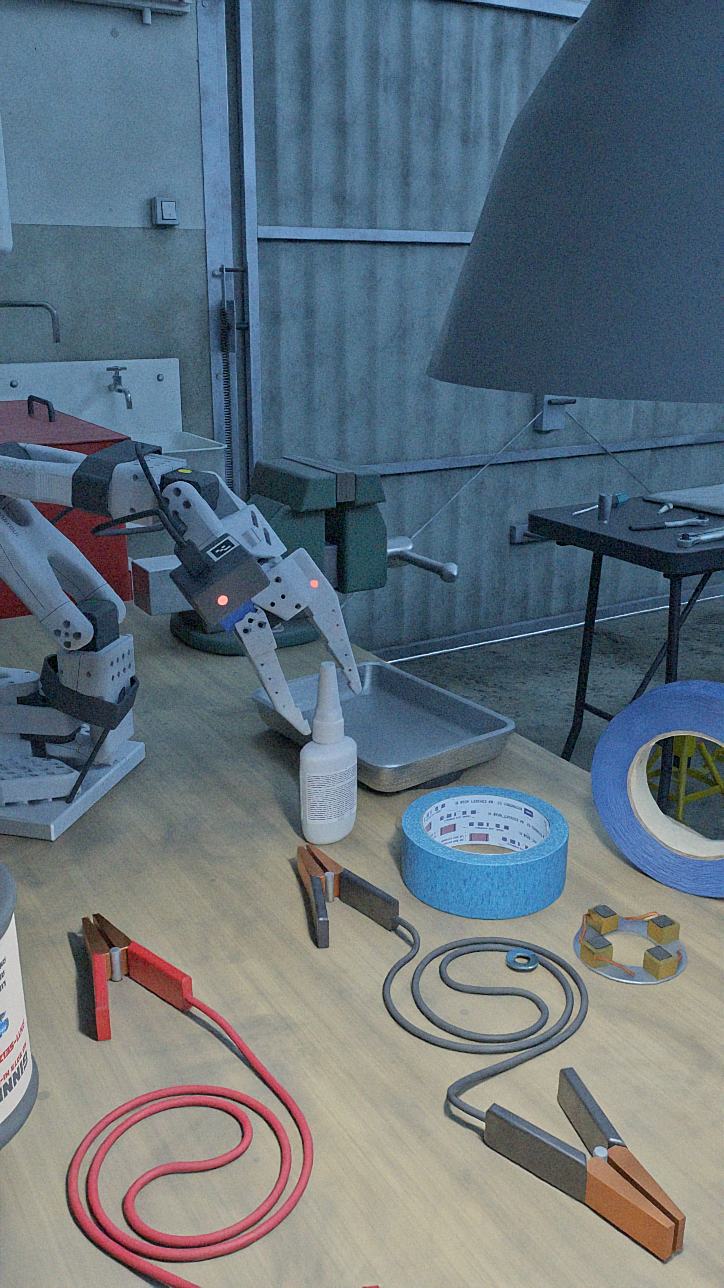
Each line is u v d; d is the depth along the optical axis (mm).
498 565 3857
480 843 714
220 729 894
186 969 584
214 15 2829
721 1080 505
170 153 2871
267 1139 469
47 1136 470
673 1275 406
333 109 3076
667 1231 405
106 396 2944
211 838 720
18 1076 434
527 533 3805
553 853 633
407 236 3264
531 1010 552
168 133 2854
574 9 3345
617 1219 424
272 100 2972
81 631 703
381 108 3137
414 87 3174
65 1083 501
